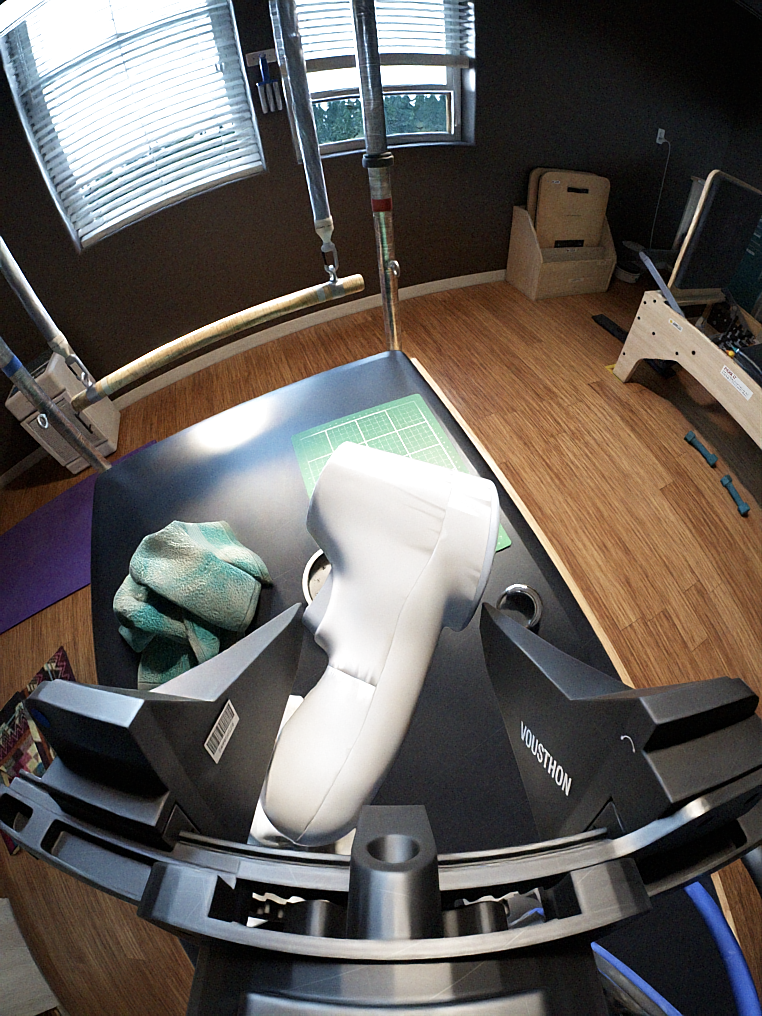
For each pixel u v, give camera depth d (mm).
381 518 117
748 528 1134
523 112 1061
